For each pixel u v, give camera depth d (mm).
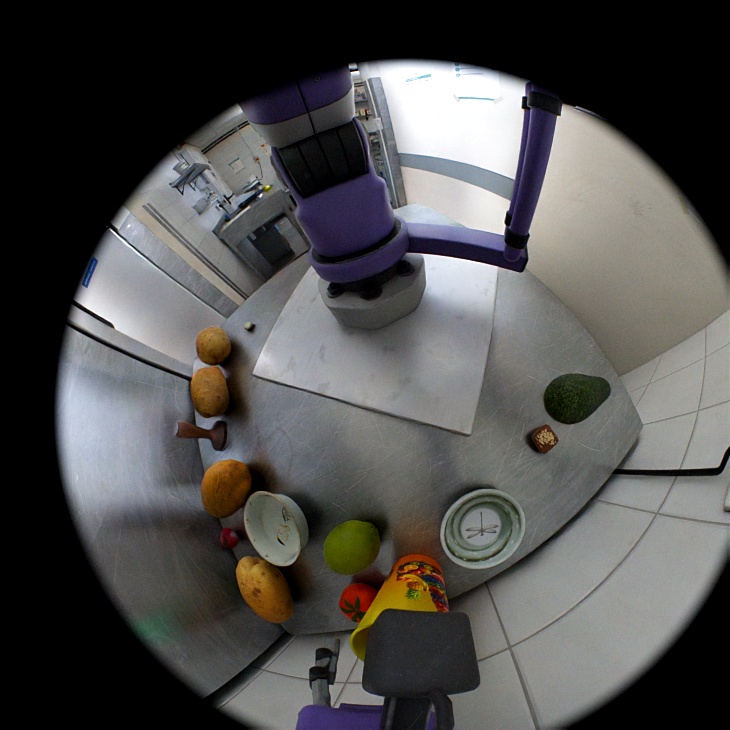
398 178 701
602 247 288
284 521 224
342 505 232
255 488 252
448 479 223
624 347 426
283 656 137
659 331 258
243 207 788
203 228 515
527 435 219
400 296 212
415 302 237
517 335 244
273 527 220
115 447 88
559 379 212
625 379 435
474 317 238
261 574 178
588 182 151
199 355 262
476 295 245
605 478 189
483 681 60
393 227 157
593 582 95
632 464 179
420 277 219
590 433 205
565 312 241
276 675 83
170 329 598
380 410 231
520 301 254
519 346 241
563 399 200
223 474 198
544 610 107
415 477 228
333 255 157
